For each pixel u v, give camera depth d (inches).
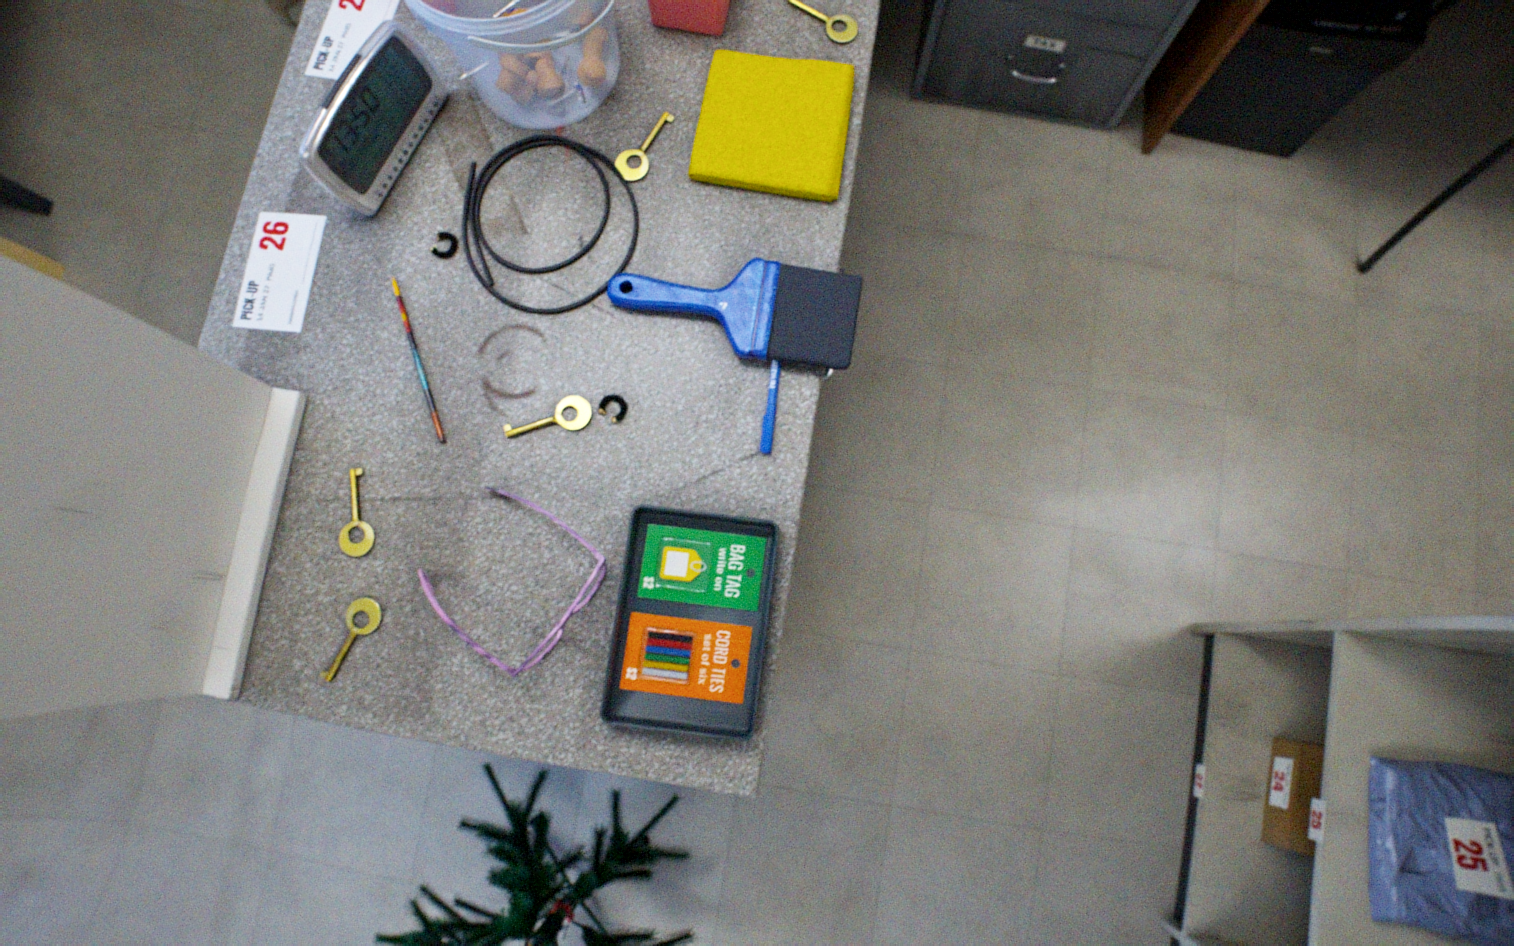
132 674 26.56
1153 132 73.23
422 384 32.85
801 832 65.96
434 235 34.08
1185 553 69.81
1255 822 61.80
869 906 65.11
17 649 22.53
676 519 32.16
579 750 30.87
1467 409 72.12
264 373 33.09
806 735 67.16
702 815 66.10
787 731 67.19
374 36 30.56
